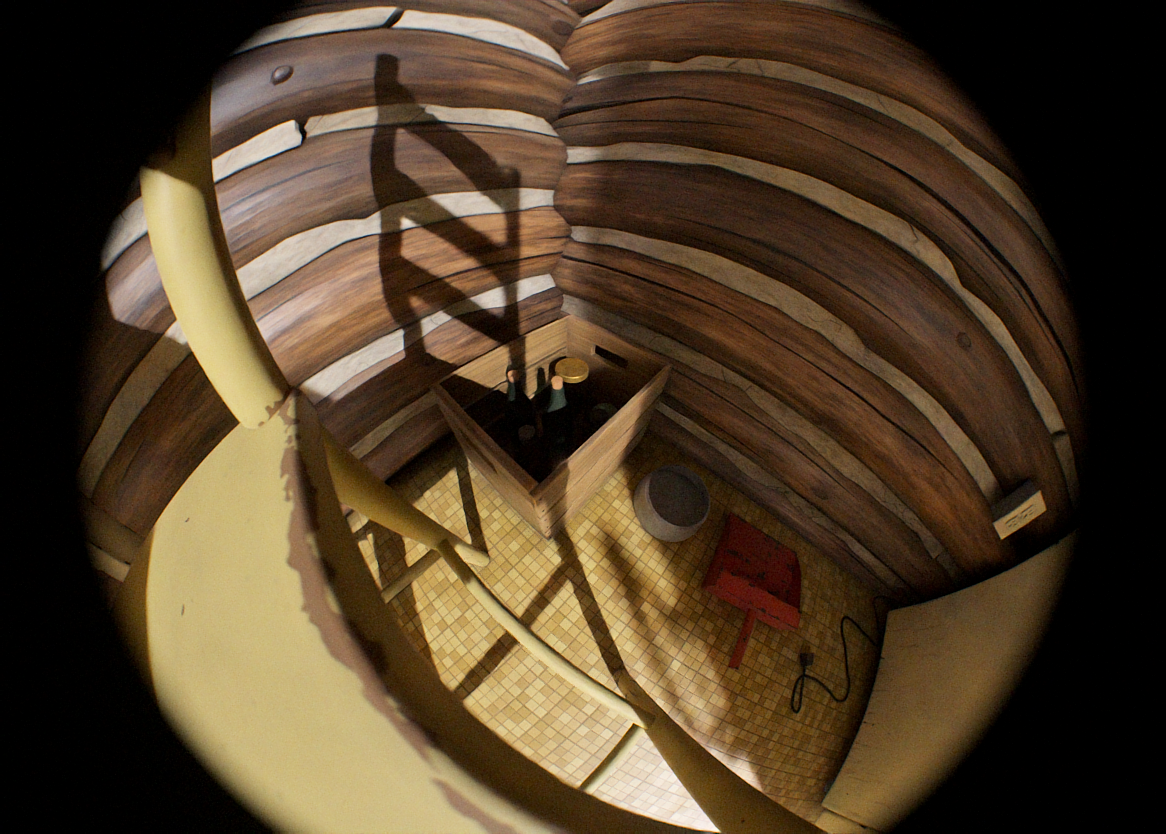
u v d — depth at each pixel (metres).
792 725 0.155
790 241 0.209
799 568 0.381
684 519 0.481
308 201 0.108
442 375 0.454
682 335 0.438
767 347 0.327
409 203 0.224
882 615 0.250
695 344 0.433
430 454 0.555
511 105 0.191
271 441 0.054
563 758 0.176
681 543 0.456
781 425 0.394
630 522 0.485
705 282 0.353
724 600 0.370
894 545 0.243
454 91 0.123
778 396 0.373
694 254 0.335
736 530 0.472
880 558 0.287
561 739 0.203
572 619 0.355
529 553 0.430
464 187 0.264
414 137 0.149
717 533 0.469
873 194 0.088
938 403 0.135
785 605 0.307
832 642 0.258
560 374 0.503
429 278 0.308
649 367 0.461
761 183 0.194
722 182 0.222
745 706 0.217
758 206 0.210
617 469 0.569
